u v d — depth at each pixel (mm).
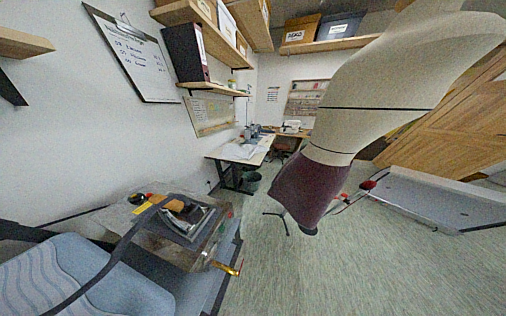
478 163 1048
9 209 300
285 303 621
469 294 661
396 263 788
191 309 314
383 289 674
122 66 412
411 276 728
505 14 948
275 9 1120
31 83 284
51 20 286
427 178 973
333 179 394
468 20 144
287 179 524
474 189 849
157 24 482
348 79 257
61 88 322
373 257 817
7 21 246
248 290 662
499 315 595
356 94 249
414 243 906
